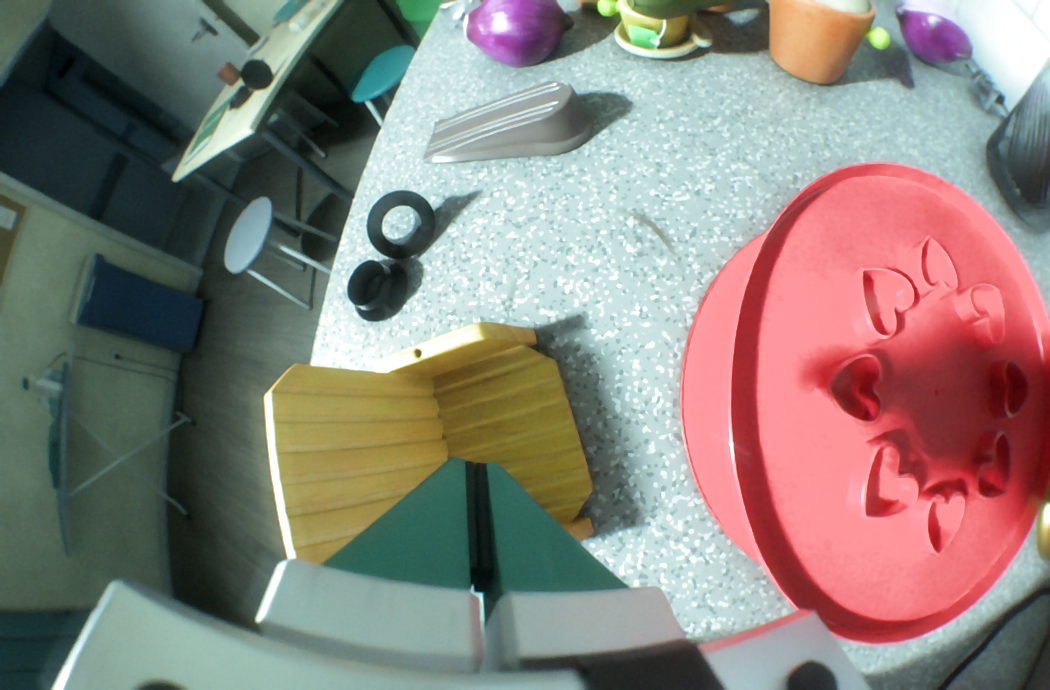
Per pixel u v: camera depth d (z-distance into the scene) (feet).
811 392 0.443
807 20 0.411
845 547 0.360
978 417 0.309
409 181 0.789
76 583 2.468
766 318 0.491
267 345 5.073
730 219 0.553
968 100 0.391
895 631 0.264
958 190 0.361
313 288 5.007
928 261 0.404
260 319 5.297
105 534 3.613
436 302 0.678
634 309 0.567
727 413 0.447
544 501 0.505
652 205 0.601
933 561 0.281
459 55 0.890
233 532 4.467
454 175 0.751
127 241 4.615
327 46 4.958
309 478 0.361
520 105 0.658
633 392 0.536
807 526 0.393
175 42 3.353
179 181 8.230
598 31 0.763
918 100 0.456
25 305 2.468
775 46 0.547
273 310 5.224
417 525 0.166
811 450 0.422
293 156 3.268
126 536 4.110
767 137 0.565
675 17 0.519
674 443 0.499
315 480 0.366
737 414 0.472
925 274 0.403
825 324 0.457
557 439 0.524
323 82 5.862
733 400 0.479
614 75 0.705
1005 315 0.310
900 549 0.319
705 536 0.448
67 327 3.430
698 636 0.402
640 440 0.515
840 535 0.369
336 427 0.419
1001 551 0.202
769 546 0.405
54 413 2.728
